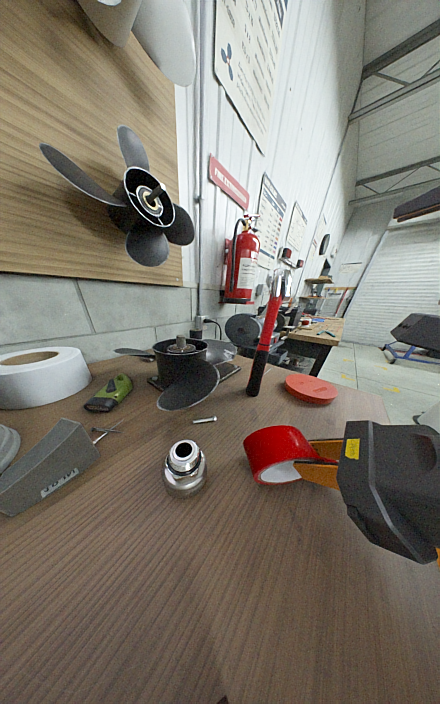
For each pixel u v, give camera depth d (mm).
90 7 256
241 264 689
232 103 538
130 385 341
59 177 312
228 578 122
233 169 637
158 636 100
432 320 83
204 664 93
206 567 126
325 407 319
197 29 404
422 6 893
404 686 89
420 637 102
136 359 522
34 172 290
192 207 565
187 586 118
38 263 332
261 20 502
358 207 2813
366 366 2251
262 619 107
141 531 144
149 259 405
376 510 99
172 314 667
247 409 306
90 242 380
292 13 581
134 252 392
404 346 3016
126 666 92
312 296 2166
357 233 2929
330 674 92
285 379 387
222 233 718
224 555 132
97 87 307
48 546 134
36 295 359
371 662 95
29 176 287
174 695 86
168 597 113
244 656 95
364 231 2871
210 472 194
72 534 141
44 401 297
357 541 143
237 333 679
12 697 84
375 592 118
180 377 298
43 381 284
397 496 100
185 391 235
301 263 1599
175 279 593
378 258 2852
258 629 103
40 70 260
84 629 102
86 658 94
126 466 198
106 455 211
